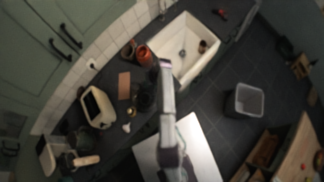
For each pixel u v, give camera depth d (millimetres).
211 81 1884
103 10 459
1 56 188
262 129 1575
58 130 1021
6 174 559
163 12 1112
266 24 1969
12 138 349
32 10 225
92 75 1080
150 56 990
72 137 750
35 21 255
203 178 811
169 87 364
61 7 314
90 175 877
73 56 477
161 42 1290
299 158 663
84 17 414
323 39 850
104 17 478
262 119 1613
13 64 250
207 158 847
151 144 927
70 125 1017
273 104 1634
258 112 1276
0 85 214
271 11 1692
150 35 1138
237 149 1574
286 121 1512
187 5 1188
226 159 1564
